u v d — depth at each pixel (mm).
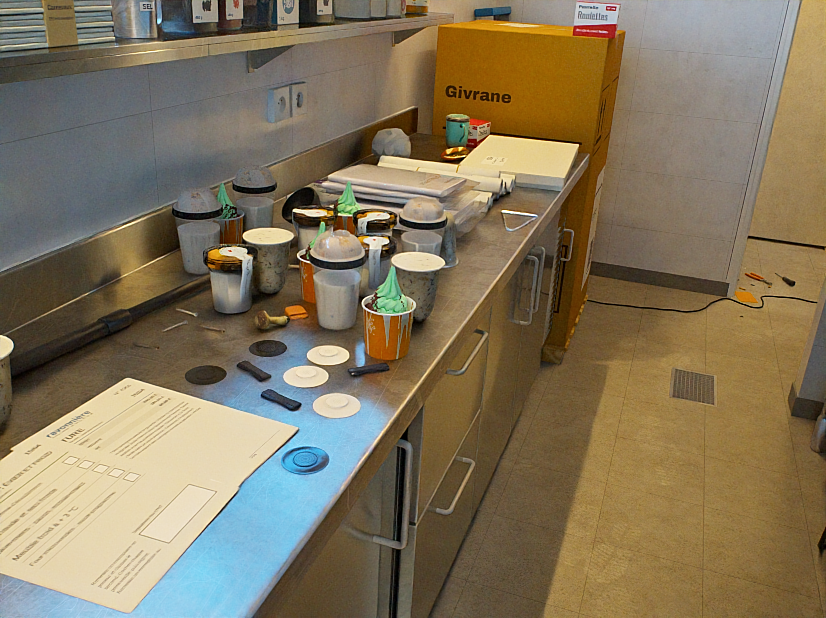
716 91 3759
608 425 2841
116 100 1460
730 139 3814
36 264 1318
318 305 1353
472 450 1886
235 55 1809
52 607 754
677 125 3872
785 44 3587
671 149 3922
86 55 1098
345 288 1324
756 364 3370
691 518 2368
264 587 793
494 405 2071
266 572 812
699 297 4065
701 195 3953
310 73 2178
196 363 1224
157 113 1580
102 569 802
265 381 1183
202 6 1402
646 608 2016
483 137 2888
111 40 1204
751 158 3813
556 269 2991
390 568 1504
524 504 2388
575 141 2931
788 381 3238
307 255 1458
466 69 2970
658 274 4162
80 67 1092
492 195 2134
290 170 2125
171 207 1649
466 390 1693
